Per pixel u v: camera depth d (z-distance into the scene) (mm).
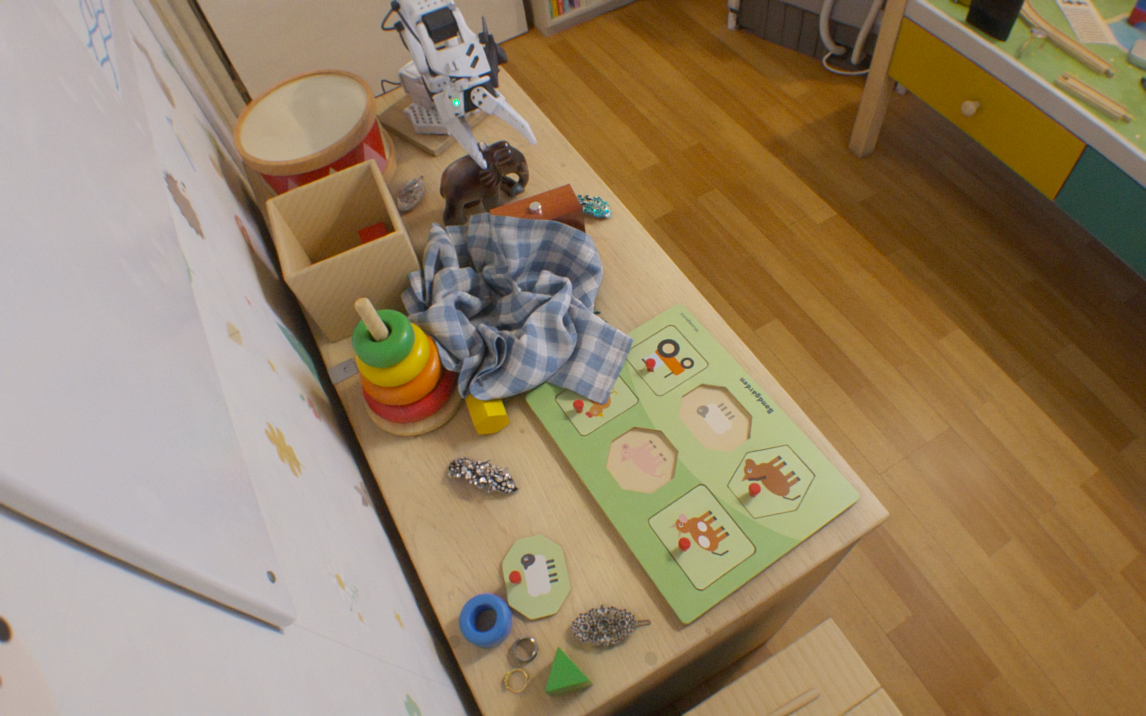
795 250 1676
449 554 695
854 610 1245
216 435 356
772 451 708
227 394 452
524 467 735
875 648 1208
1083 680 1134
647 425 736
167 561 241
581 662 631
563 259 834
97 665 187
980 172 1753
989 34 1337
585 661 631
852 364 1503
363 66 2034
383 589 587
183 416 325
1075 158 1242
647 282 845
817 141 1859
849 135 1861
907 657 1194
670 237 1735
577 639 634
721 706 725
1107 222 1245
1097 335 1478
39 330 228
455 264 799
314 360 872
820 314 1576
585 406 756
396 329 688
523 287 832
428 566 691
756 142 1878
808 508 674
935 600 1238
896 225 1687
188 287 443
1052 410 1400
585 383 761
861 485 690
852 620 1237
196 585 261
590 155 1913
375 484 826
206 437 341
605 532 691
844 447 1408
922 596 1244
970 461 1365
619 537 687
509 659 638
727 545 664
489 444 753
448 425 770
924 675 1175
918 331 1529
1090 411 1389
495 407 734
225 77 1890
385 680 454
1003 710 1129
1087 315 1507
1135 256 1222
